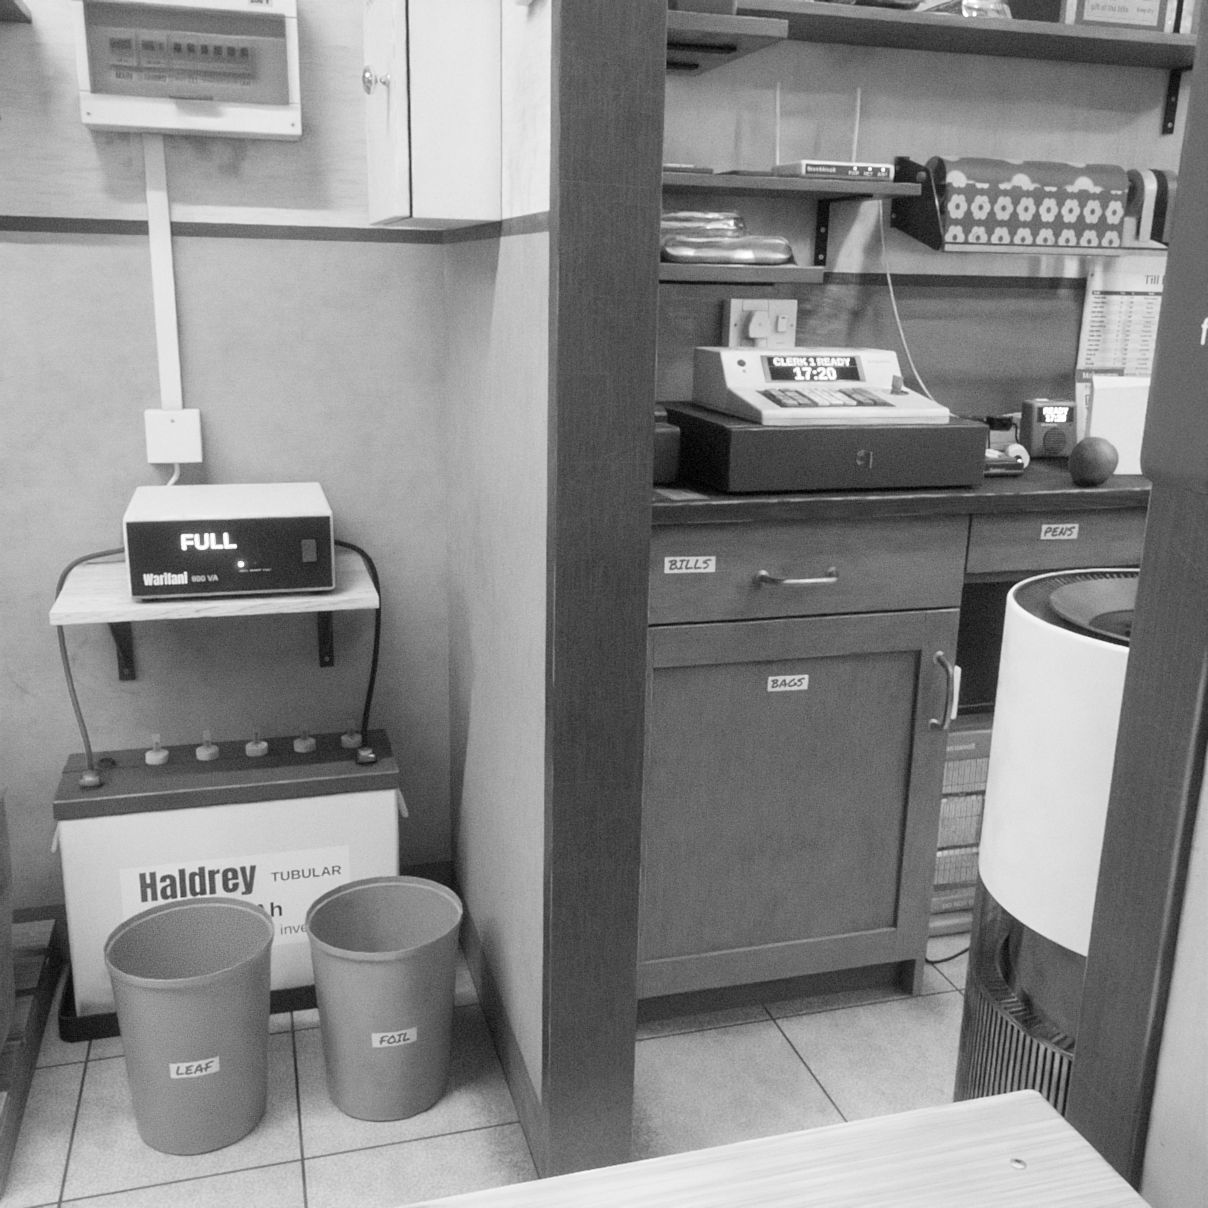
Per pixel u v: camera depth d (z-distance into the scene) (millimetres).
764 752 1845
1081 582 835
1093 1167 453
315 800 1918
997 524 1849
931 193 2069
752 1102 1785
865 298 2210
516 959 1707
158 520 1684
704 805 1839
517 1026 1726
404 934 1854
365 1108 1719
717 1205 430
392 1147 1678
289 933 1962
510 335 1531
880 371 1927
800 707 1843
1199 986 451
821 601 1798
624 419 1329
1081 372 2203
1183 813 447
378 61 1602
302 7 1839
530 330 1425
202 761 1962
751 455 1714
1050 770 731
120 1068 1832
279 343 1950
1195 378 382
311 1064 1850
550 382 1321
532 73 1350
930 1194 438
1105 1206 434
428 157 1498
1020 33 1961
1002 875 783
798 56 2066
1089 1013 504
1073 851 723
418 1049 1707
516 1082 1755
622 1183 440
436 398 2041
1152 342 2396
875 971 2075
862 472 1769
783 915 1930
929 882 1984
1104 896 490
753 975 1933
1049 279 2304
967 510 1800
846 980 2063
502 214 1538
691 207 2080
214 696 2063
